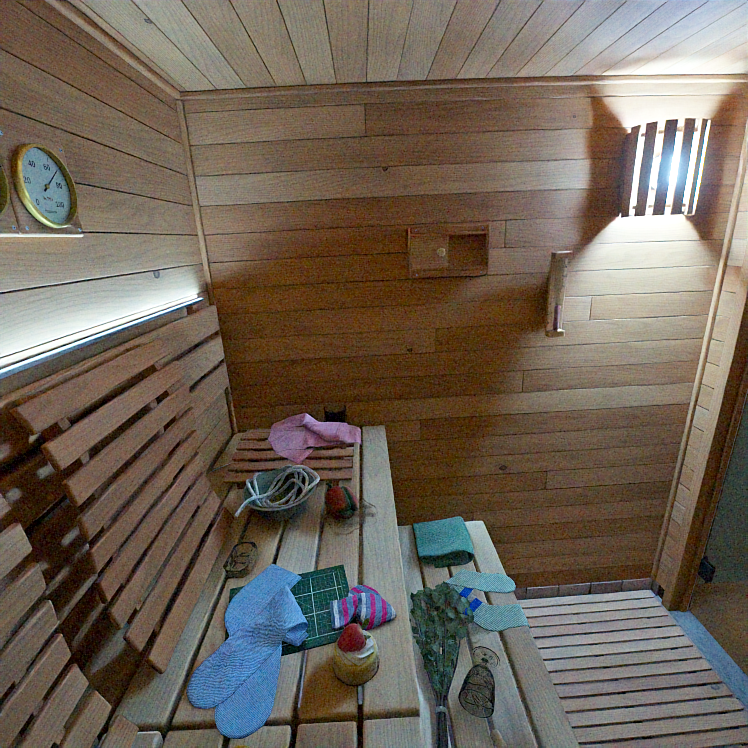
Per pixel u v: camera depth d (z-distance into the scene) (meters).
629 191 1.271
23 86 0.627
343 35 0.901
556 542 1.765
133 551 0.673
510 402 1.543
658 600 1.814
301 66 1.051
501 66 1.108
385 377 1.494
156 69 1.015
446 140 1.251
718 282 1.407
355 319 1.421
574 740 0.930
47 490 0.594
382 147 1.252
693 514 1.592
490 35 0.930
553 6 0.815
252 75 1.090
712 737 1.289
